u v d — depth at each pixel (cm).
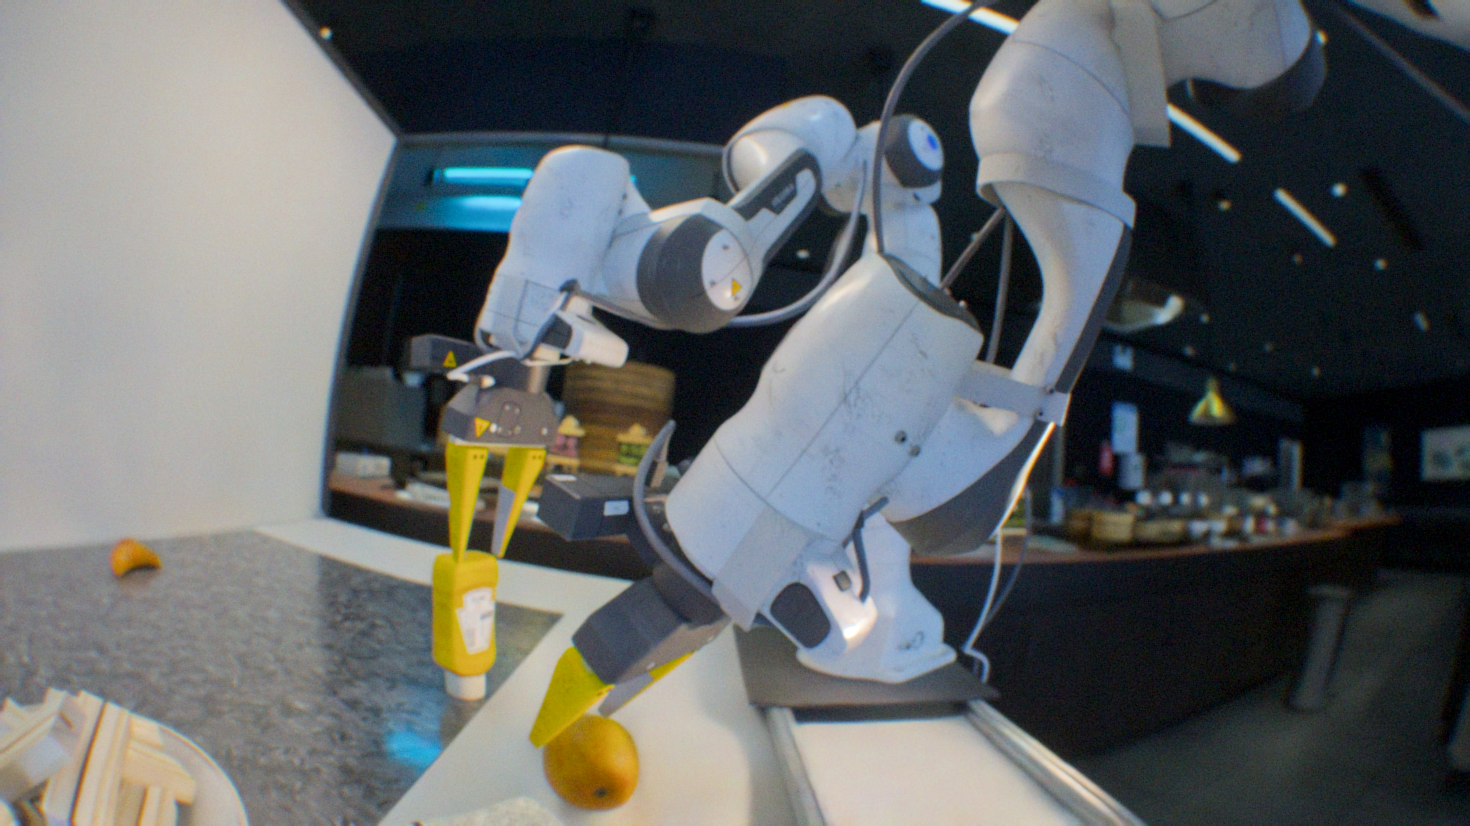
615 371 238.2
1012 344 496.9
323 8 150.4
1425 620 139.5
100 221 33.4
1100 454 502.6
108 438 40.6
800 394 24.8
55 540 27.8
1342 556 180.0
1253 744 117.6
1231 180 197.8
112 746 7.8
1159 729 158.1
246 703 27.2
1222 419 210.6
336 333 108.1
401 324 438.1
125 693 17.7
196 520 62.0
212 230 59.9
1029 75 24.4
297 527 90.1
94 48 20.3
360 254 111.9
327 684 36.8
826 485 25.1
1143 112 22.5
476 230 448.8
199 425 63.4
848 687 56.1
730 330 470.8
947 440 31.0
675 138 204.7
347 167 98.0
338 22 163.3
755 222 45.9
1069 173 24.9
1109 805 26.5
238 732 23.1
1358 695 108.7
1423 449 297.5
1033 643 142.6
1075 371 28.3
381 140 108.8
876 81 221.8
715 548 25.9
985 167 29.0
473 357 46.0
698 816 32.5
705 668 66.0
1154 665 152.5
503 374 42.8
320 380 103.6
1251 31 14.1
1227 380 542.0
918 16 172.3
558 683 27.6
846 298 24.9
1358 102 90.2
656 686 57.9
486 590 47.5
